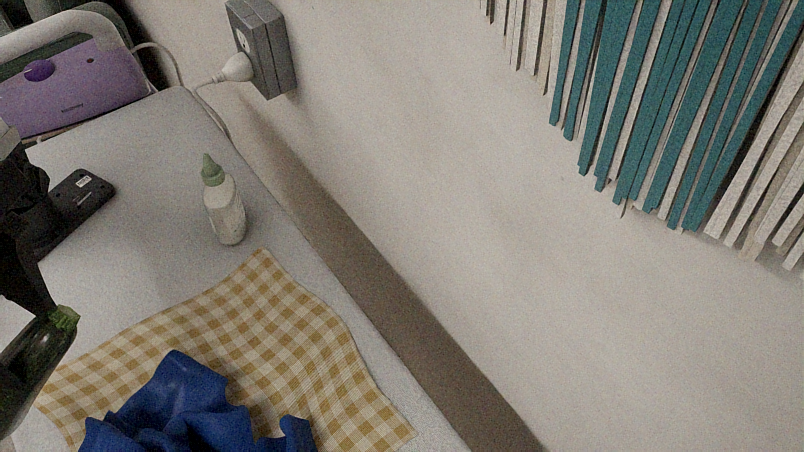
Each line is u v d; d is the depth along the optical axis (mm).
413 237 872
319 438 705
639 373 575
